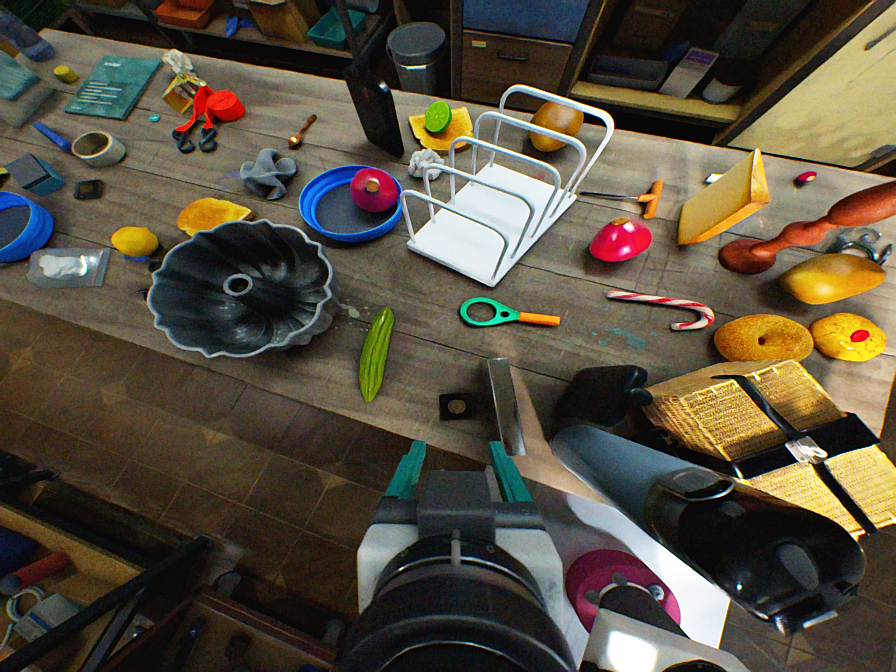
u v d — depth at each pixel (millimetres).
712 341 403
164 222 513
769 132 1081
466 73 1201
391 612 77
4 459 1203
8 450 1227
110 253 506
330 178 486
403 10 1307
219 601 902
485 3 964
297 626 1008
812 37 897
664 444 378
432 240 446
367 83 388
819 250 421
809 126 1026
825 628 909
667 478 183
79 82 609
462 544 100
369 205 443
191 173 534
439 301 444
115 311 479
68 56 630
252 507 1107
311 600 1023
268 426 1172
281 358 441
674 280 426
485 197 457
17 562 884
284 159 505
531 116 510
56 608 788
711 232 386
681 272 428
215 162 536
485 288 444
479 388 411
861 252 417
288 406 1185
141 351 1286
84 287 494
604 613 365
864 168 1102
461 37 1080
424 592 80
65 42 641
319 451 1136
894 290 402
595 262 441
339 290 407
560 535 523
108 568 891
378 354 393
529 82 1162
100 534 1122
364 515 1074
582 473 281
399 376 422
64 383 1276
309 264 456
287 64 1621
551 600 102
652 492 189
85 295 490
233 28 1402
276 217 499
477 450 392
